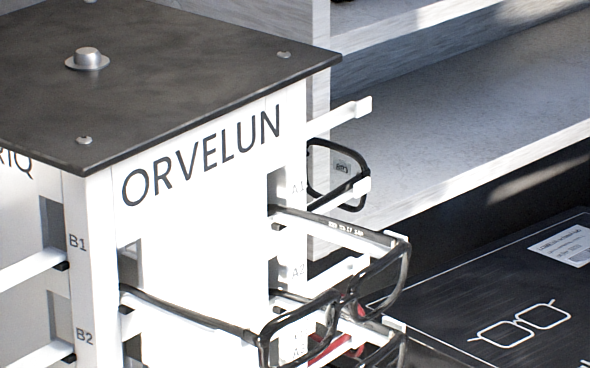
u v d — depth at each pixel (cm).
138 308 87.1
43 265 85.2
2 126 85.4
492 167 136.7
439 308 135.7
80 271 86.1
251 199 94.8
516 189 175.5
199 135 89.4
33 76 92.1
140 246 88.2
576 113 145.8
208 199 91.6
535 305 137.0
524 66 156.7
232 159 92.3
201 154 90.0
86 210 83.9
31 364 87.1
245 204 94.5
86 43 97.0
